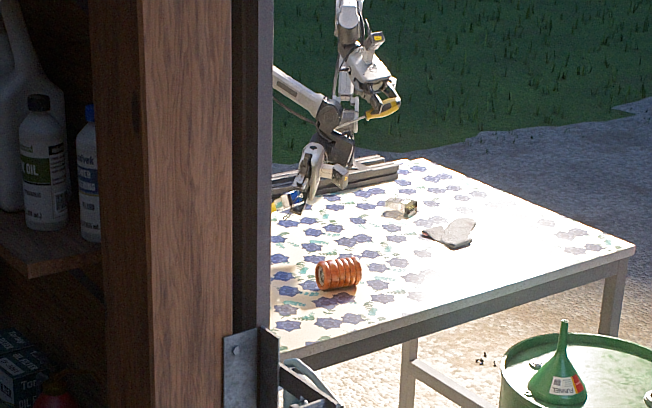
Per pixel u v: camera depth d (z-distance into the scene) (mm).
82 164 1629
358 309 2723
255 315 1650
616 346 2932
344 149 3062
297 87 3028
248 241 1631
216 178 1533
